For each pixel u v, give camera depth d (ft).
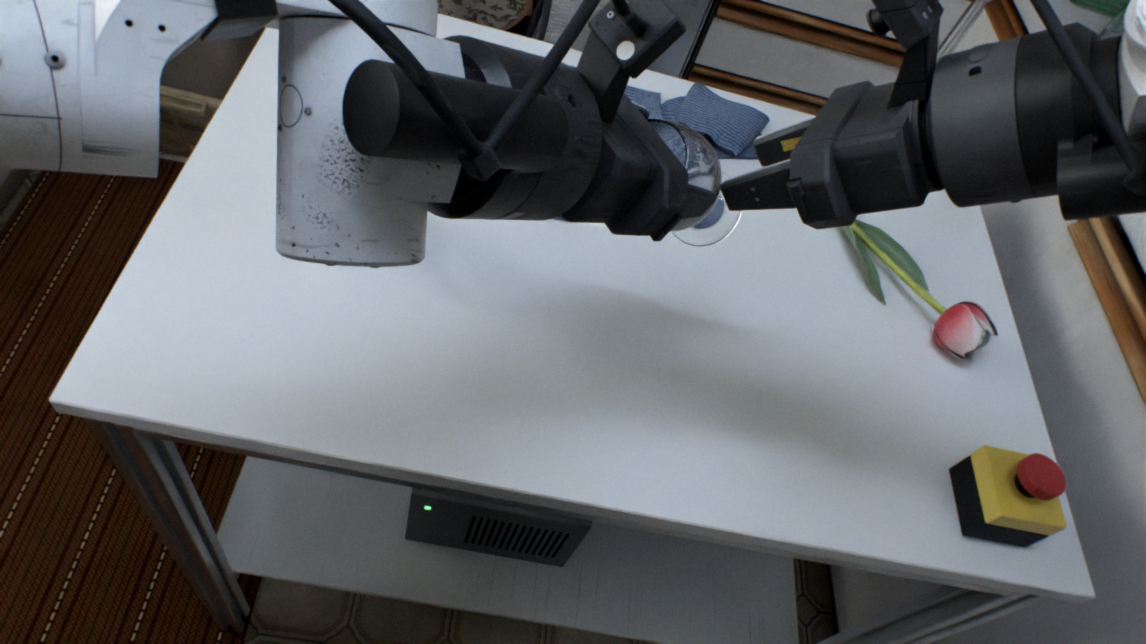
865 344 2.592
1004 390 2.628
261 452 2.041
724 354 2.420
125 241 5.058
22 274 4.748
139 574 3.965
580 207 1.407
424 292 2.280
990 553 2.237
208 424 1.900
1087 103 1.189
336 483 3.734
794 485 2.209
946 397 2.544
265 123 2.508
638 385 2.276
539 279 2.413
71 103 0.822
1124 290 2.775
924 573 2.201
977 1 4.053
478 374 2.167
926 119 1.385
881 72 4.454
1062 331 3.056
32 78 0.797
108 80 0.832
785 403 2.369
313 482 3.710
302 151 0.995
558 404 2.174
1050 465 2.140
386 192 1.022
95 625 3.787
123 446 2.148
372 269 2.282
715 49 4.412
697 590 3.866
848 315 2.650
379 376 2.089
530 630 4.297
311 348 2.087
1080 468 2.862
